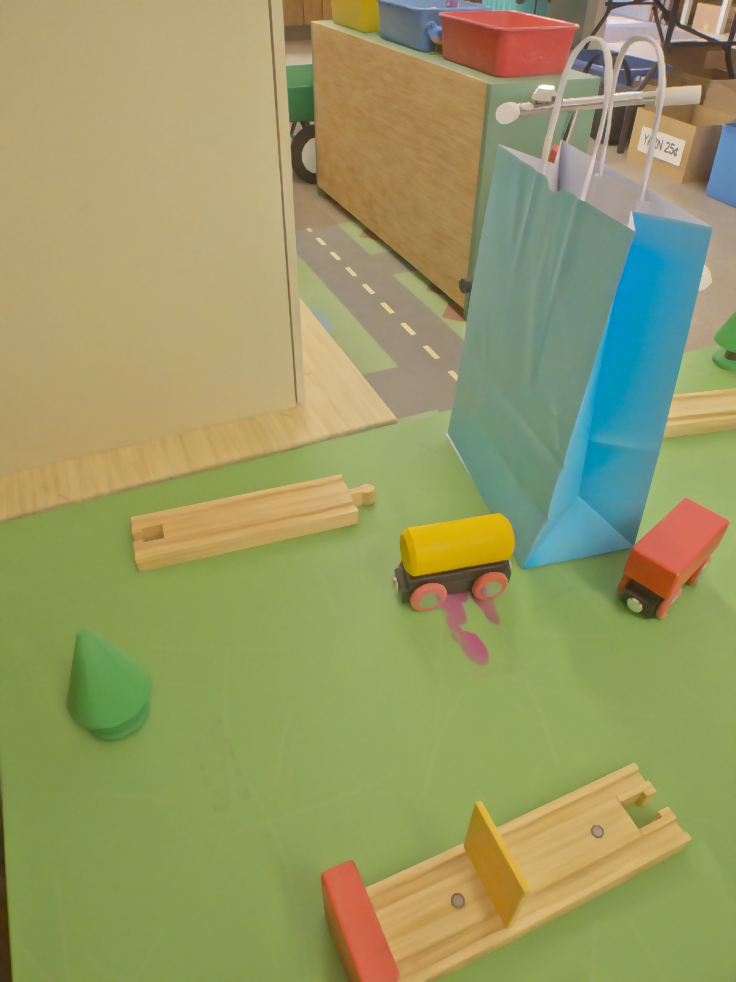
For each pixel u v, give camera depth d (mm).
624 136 2793
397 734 345
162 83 408
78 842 303
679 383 597
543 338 379
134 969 266
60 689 362
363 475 498
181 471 532
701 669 375
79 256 450
